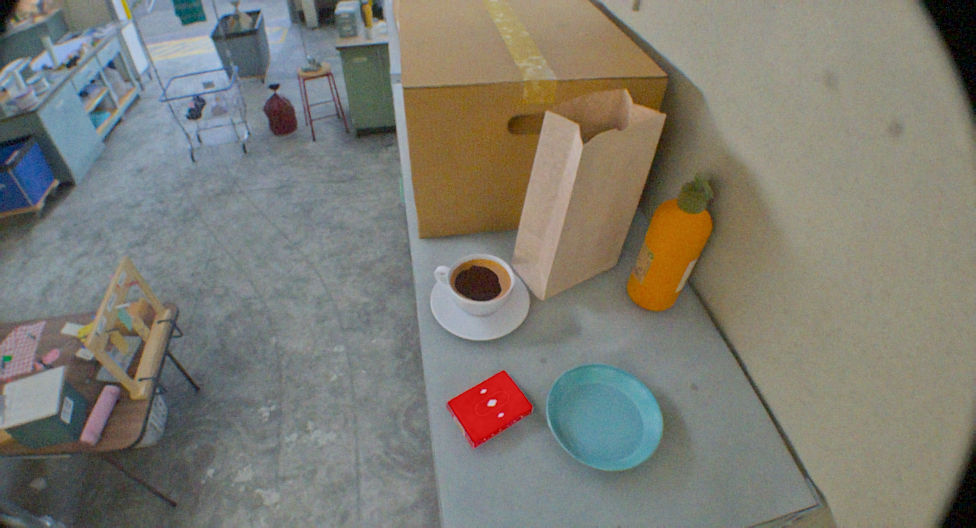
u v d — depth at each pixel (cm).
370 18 401.5
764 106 55.8
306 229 362.4
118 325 194.6
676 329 69.1
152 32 723.0
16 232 366.2
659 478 53.9
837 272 48.1
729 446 56.4
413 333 293.3
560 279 72.1
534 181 64.7
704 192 57.3
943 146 33.6
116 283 171.5
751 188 60.6
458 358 65.7
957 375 34.2
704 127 68.9
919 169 36.6
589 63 68.5
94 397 178.3
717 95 64.6
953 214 33.7
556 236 64.3
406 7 87.6
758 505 51.1
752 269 62.5
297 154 437.4
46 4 596.9
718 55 62.8
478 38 75.5
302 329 295.6
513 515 51.3
